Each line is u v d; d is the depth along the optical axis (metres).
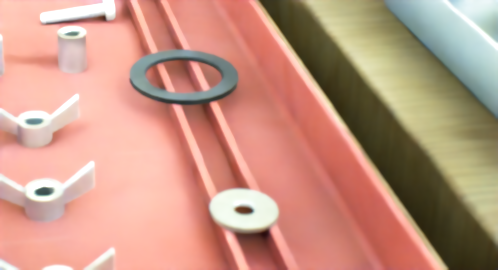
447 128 0.371
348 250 0.301
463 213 0.331
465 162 0.350
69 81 0.404
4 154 0.355
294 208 0.321
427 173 0.356
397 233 0.280
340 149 0.321
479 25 0.444
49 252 0.303
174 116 0.368
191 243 0.305
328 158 0.333
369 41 0.440
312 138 0.349
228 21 0.452
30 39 0.441
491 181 0.339
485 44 0.379
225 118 0.374
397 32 0.448
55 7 0.473
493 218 0.320
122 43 0.435
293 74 0.366
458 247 0.336
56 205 0.317
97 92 0.395
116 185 0.335
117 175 0.341
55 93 0.395
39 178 0.340
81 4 0.475
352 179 0.312
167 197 0.328
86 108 0.384
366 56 0.427
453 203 0.338
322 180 0.334
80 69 0.411
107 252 0.278
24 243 0.307
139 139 0.362
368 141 0.411
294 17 0.498
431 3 0.422
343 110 0.438
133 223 0.316
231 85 0.379
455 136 0.366
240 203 0.310
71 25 0.454
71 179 0.320
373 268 0.292
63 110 0.359
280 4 0.521
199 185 0.331
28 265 0.298
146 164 0.347
